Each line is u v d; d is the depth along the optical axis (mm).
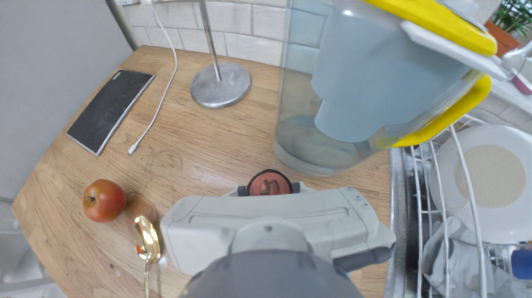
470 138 176
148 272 144
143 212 203
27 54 174
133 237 178
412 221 203
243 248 102
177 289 146
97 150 247
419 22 55
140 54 448
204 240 94
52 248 130
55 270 112
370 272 162
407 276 151
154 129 294
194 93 336
